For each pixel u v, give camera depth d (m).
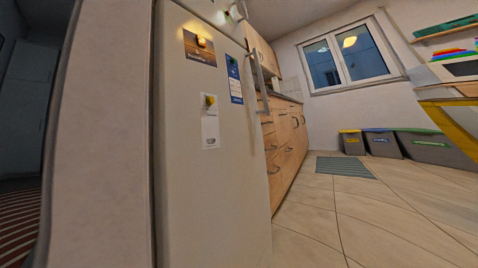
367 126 1.562
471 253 0.507
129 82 0.198
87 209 0.130
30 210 0.823
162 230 0.225
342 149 1.754
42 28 2.027
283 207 0.813
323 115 2.027
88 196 0.134
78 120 0.147
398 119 1.359
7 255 0.525
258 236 0.406
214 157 0.346
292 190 1.004
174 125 0.288
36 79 1.694
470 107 1.015
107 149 0.159
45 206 0.112
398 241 0.500
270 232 0.468
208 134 0.351
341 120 1.819
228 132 0.412
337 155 1.592
